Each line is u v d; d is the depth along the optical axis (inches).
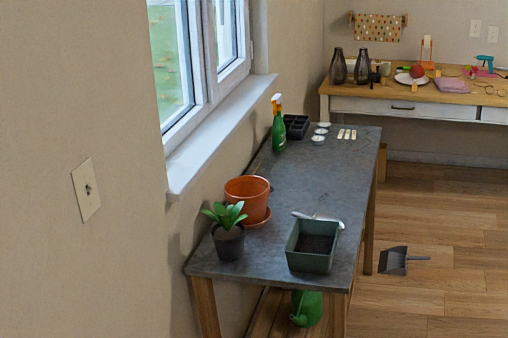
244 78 87.84
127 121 44.96
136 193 47.51
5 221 29.91
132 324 47.44
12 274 30.63
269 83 85.77
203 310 59.68
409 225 122.46
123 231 45.40
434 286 103.03
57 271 35.64
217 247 57.36
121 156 44.36
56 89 34.43
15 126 30.43
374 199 97.87
